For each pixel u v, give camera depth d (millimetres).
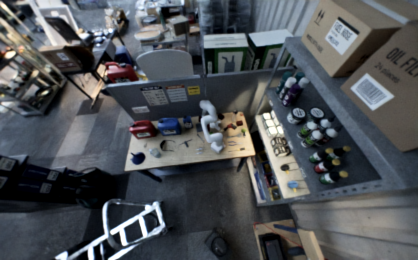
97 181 2132
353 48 594
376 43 573
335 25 664
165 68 1265
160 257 1794
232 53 1311
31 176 1518
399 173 460
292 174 1323
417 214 775
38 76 3035
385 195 901
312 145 996
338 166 914
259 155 1827
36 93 3274
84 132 2824
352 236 1167
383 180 493
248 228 1931
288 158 1406
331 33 688
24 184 1461
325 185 856
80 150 2616
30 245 1889
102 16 5831
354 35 585
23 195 1407
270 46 1279
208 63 1391
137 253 1820
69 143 2699
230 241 1862
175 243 1864
